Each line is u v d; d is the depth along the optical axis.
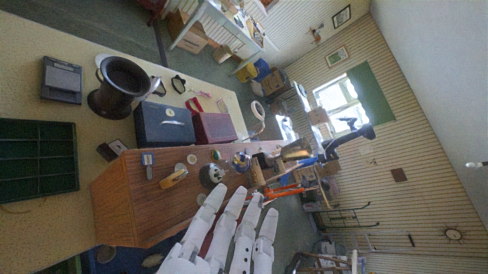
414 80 2.545
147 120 0.557
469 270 2.281
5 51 0.418
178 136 0.632
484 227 2.375
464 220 2.482
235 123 1.129
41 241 0.362
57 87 0.459
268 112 3.655
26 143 0.390
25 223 0.355
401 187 2.888
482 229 2.386
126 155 0.289
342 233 3.306
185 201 0.345
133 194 0.277
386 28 2.711
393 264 2.762
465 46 1.407
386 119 2.937
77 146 0.462
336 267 2.180
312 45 3.543
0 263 0.318
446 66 1.734
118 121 0.565
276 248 2.196
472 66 1.425
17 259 0.333
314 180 3.570
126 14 1.619
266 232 0.144
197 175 0.390
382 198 3.048
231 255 1.605
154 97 0.707
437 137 2.615
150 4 1.583
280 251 2.242
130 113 0.604
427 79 2.185
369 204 3.065
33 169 0.385
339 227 3.266
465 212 2.474
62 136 0.442
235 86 2.869
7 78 0.405
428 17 1.683
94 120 0.513
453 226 2.548
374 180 3.110
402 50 2.506
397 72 2.870
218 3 1.637
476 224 2.417
